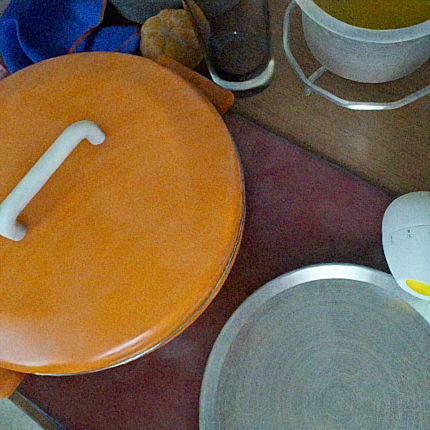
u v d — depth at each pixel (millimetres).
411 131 403
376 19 371
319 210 379
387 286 349
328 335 343
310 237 372
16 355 258
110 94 302
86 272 263
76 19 447
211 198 281
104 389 342
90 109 298
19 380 286
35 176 257
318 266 349
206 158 289
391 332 341
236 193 289
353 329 343
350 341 341
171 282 265
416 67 385
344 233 371
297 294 354
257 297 346
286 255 368
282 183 388
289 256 368
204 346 348
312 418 325
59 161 264
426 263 306
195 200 278
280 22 449
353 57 360
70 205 274
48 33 438
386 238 330
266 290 347
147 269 264
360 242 368
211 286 288
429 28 322
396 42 322
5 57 415
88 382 344
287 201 383
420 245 309
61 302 259
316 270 350
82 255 265
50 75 313
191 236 272
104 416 336
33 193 259
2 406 1064
